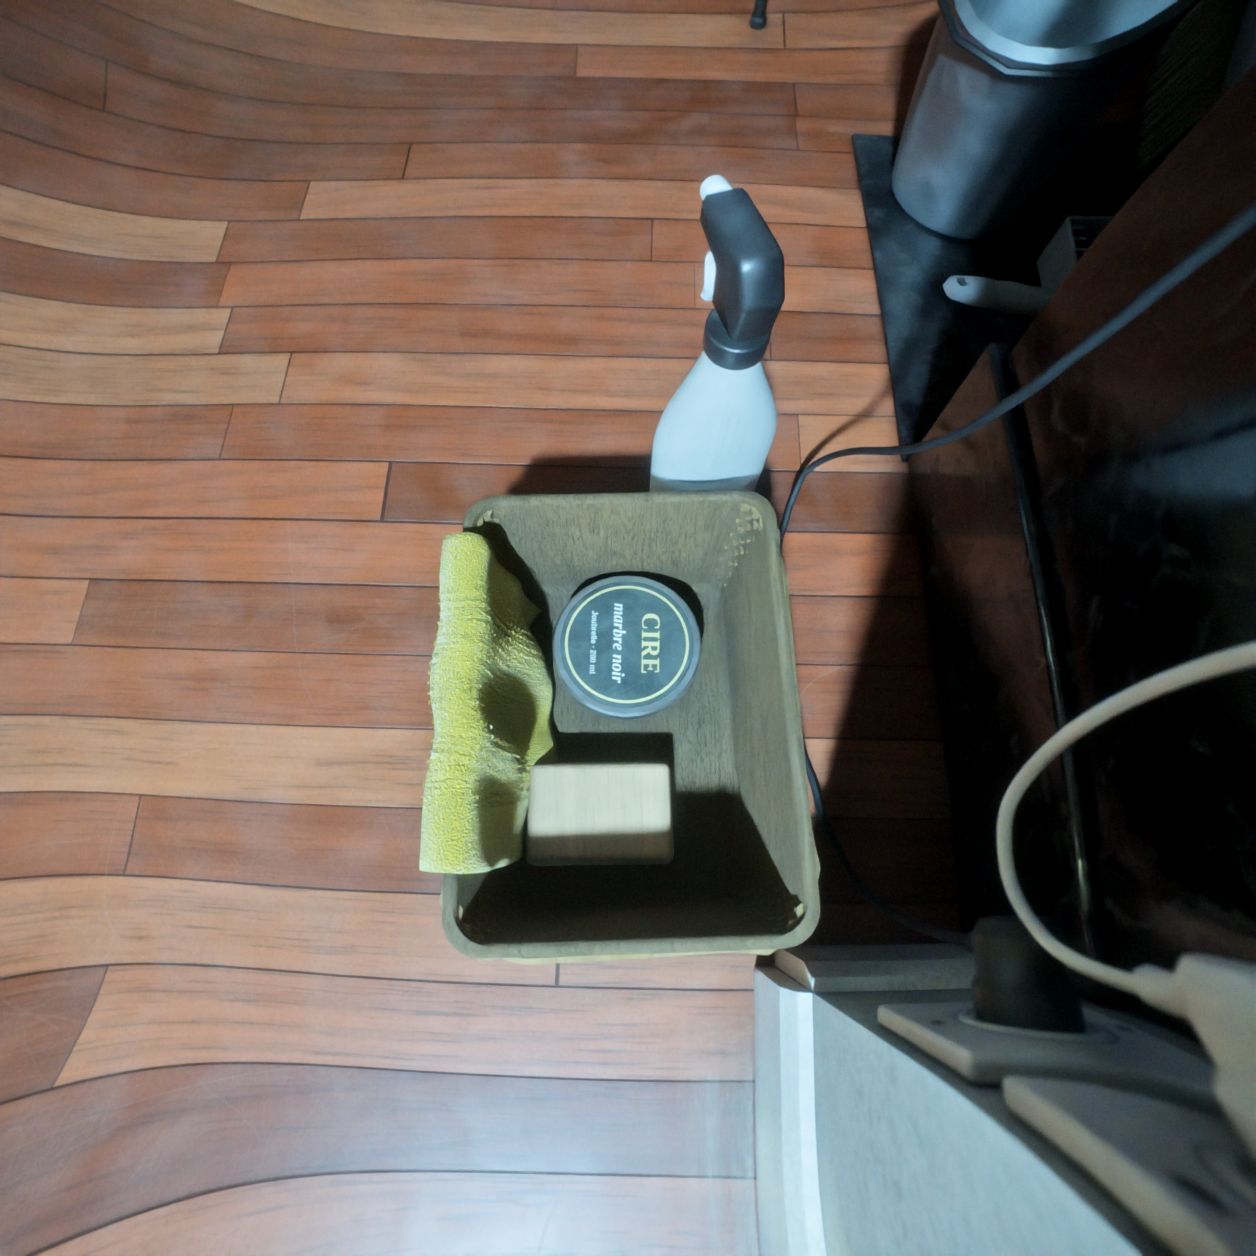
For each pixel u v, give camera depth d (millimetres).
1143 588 299
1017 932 238
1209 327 270
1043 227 653
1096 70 494
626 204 661
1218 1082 157
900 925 453
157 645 512
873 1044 262
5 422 576
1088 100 523
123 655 510
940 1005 271
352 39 741
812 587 532
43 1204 409
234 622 519
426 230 649
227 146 687
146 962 441
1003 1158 174
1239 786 251
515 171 676
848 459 570
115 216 653
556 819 431
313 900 455
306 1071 421
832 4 766
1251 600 247
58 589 527
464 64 732
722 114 708
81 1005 434
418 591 528
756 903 411
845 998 336
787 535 547
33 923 449
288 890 457
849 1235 285
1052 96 513
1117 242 320
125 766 482
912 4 762
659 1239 395
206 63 719
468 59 735
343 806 476
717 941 341
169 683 503
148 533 543
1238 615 251
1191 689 271
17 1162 415
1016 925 240
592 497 421
